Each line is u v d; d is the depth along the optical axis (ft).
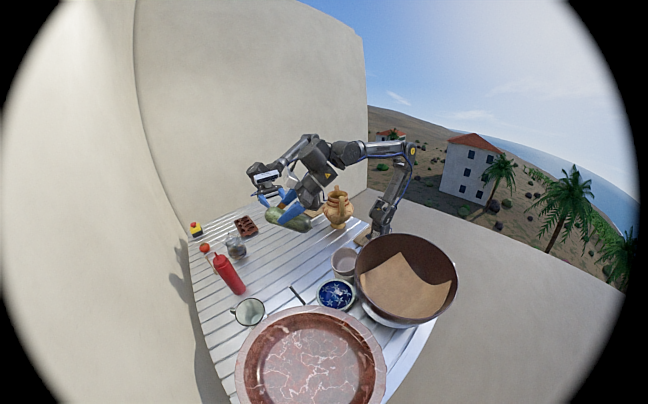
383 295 1.399
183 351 0.779
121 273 0.626
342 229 2.558
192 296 1.802
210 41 2.159
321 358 0.849
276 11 2.631
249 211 3.358
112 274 0.525
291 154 2.280
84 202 0.429
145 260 1.064
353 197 8.486
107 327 0.273
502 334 1.452
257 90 3.534
